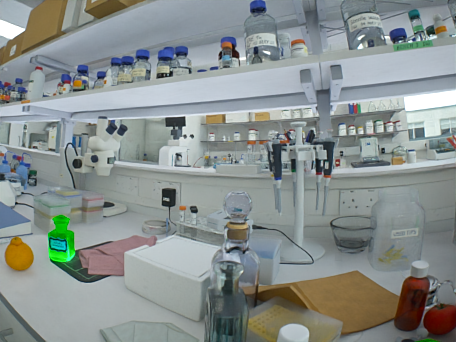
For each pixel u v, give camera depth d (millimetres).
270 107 924
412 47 428
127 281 435
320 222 698
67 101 1148
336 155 3251
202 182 958
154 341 264
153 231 797
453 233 422
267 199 813
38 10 1396
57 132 5516
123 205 1096
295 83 737
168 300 370
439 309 165
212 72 692
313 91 674
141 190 1105
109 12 992
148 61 1523
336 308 305
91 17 1063
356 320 254
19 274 408
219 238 685
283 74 649
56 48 1317
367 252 506
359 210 635
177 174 1025
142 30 1114
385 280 348
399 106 2926
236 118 3943
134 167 1116
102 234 760
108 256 557
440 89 597
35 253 532
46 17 1296
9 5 2510
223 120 4144
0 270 400
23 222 645
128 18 1005
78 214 865
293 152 735
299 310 280
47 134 7302
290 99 889
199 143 4238
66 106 1310
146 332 285
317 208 648
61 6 1221
